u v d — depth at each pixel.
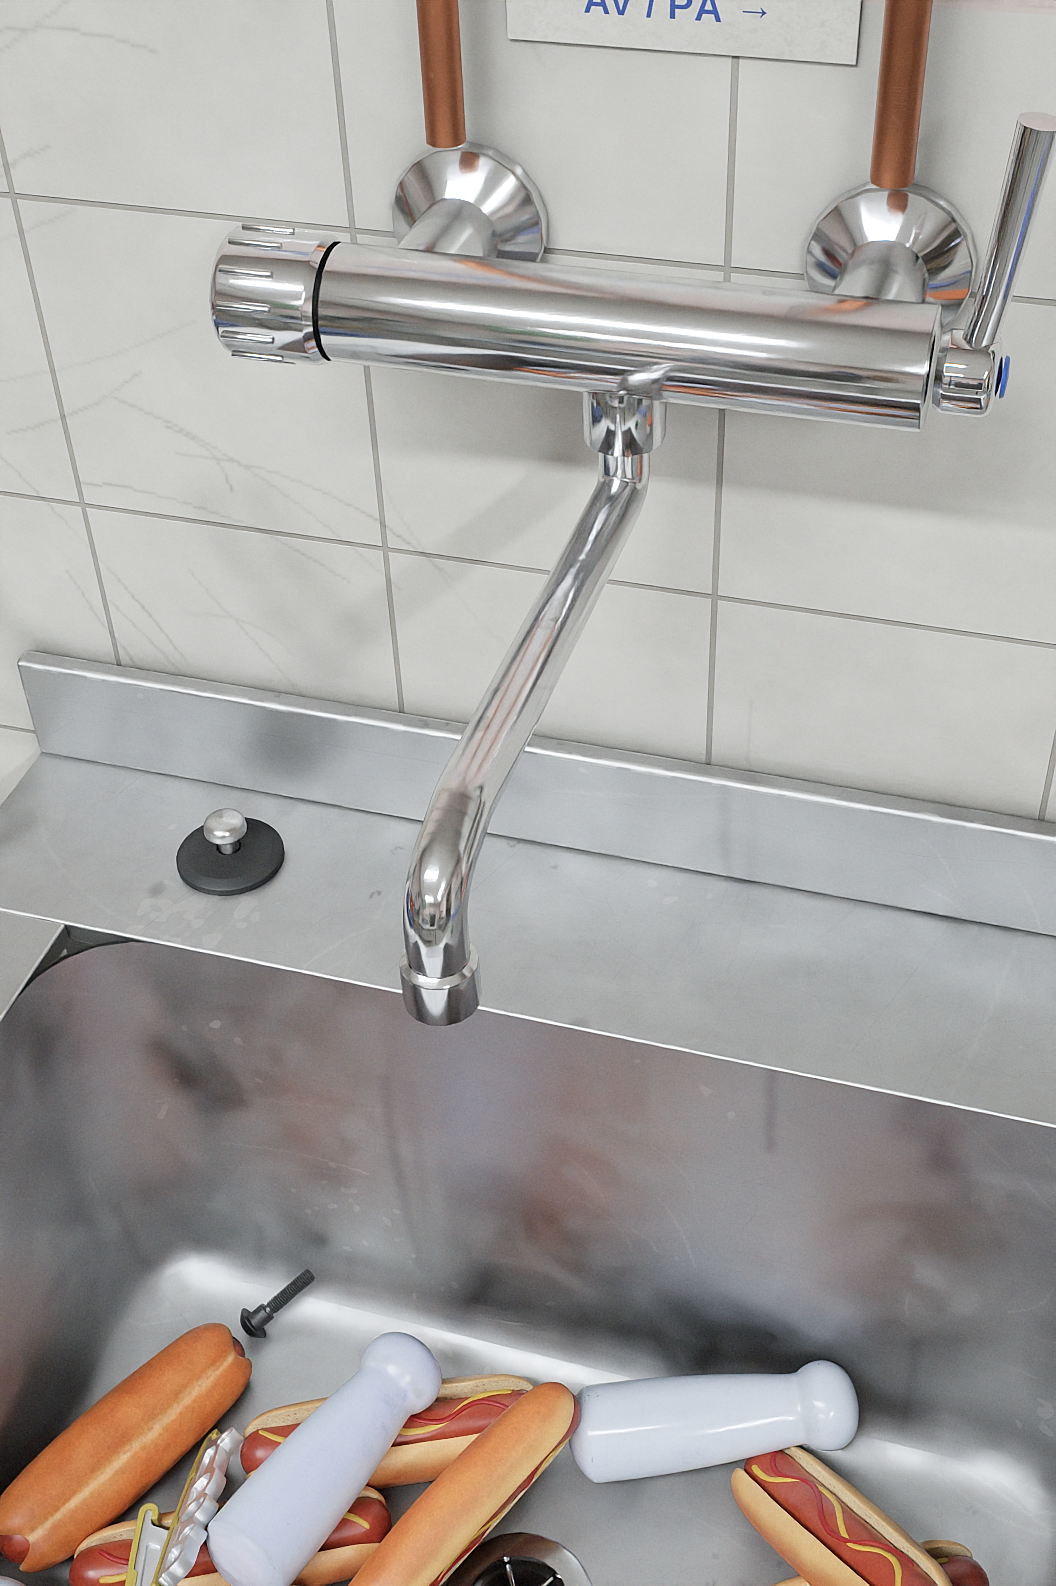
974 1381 0.883
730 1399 0.882
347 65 0.687
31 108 0.738
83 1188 0.922
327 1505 0.836
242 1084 0.908
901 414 0.607
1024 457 0.710
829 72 0.638
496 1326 0.957
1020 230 0.571
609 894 0.875
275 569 0.857
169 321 0.785
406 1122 0.889
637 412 0.644
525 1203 0.900
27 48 0.721
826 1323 0.889
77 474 0.855
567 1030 0.816
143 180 0.744
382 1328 0.969
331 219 0.731
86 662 0.924
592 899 0.872
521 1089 0.849
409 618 0.853
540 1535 0.886
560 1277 0.929
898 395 0.602
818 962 0.838
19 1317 0.879
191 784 0.944
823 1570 0.802
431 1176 0.909
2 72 0.731
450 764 0.546
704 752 0.853
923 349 0.595
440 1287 0.962
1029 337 0.679
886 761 0.825
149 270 0.771
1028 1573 0.861
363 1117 0.896
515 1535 0.886
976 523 0.735
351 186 0.719
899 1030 0.806
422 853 0.528
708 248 0.693
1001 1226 0.811
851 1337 0.890
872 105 0.641
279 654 0.891
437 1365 0.894
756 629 0.799
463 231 0.676
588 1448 0.880
